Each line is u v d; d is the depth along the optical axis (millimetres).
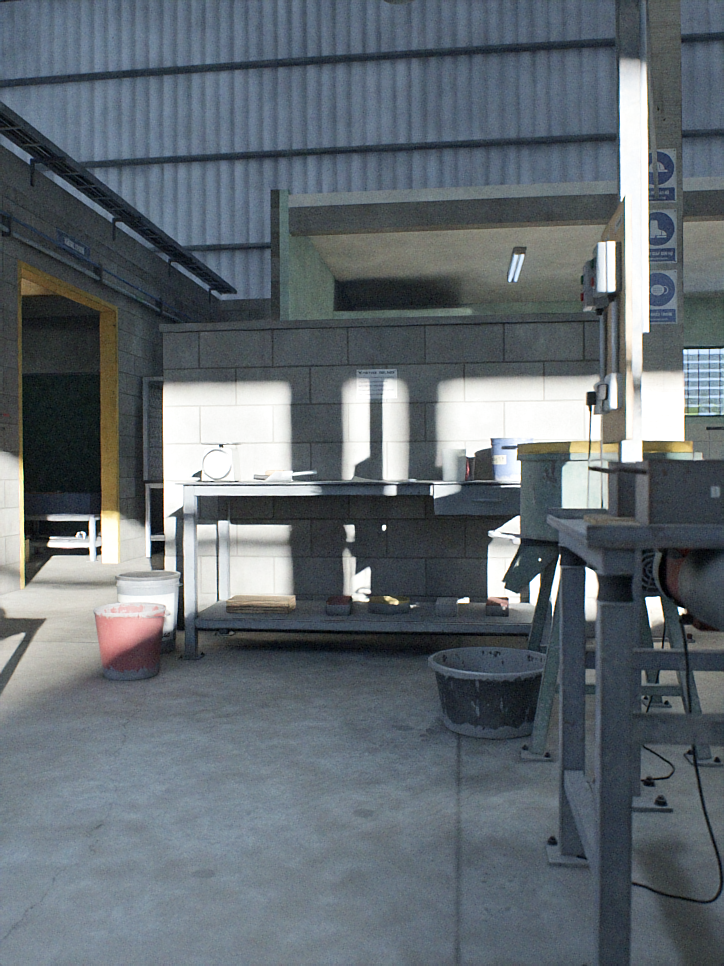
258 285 11264
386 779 2297
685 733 1292
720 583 1385
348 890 1684
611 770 1302
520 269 8802
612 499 1695
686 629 4419
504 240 7812
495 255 8360
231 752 2525
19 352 6057
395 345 4325
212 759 2464
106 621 3385
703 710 2927
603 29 10651
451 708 2695
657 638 4116
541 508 2600
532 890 1678
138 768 2388
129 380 8101
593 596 4223
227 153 11165
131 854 1846
